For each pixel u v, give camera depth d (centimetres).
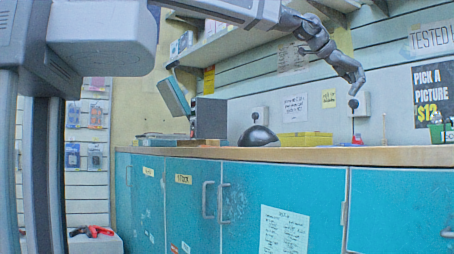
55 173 83.8
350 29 118.6
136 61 78.3
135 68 85.4
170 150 119.3
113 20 62.3
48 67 62.9
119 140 198.4
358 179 51.9
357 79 93.4
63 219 86.3
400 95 99.8
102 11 62.0
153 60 78.0
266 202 72.5
